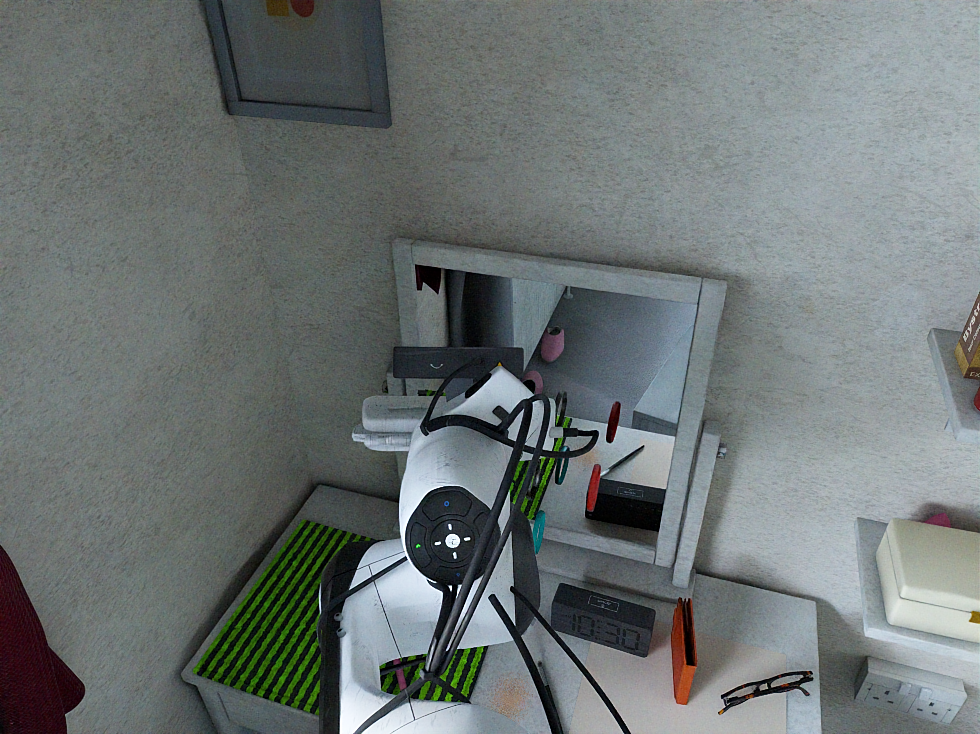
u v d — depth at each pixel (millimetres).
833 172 829
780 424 1035
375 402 752
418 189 1009
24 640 721
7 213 733
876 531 1057
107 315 879
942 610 891
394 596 576
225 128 1025
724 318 971
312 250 1126
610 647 1110
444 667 440
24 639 721
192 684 1176
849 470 1041
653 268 964
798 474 1073
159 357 976
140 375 948
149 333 951
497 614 569
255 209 1117
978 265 835
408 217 1039
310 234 1111
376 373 1229
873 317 907
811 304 923
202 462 1103
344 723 442
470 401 644
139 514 990
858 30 746
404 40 900
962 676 1191
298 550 1272
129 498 967
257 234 1138
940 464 991
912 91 761
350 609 559
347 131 994
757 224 889
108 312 879
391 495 1394
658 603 1175
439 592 574
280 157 1051
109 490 930
